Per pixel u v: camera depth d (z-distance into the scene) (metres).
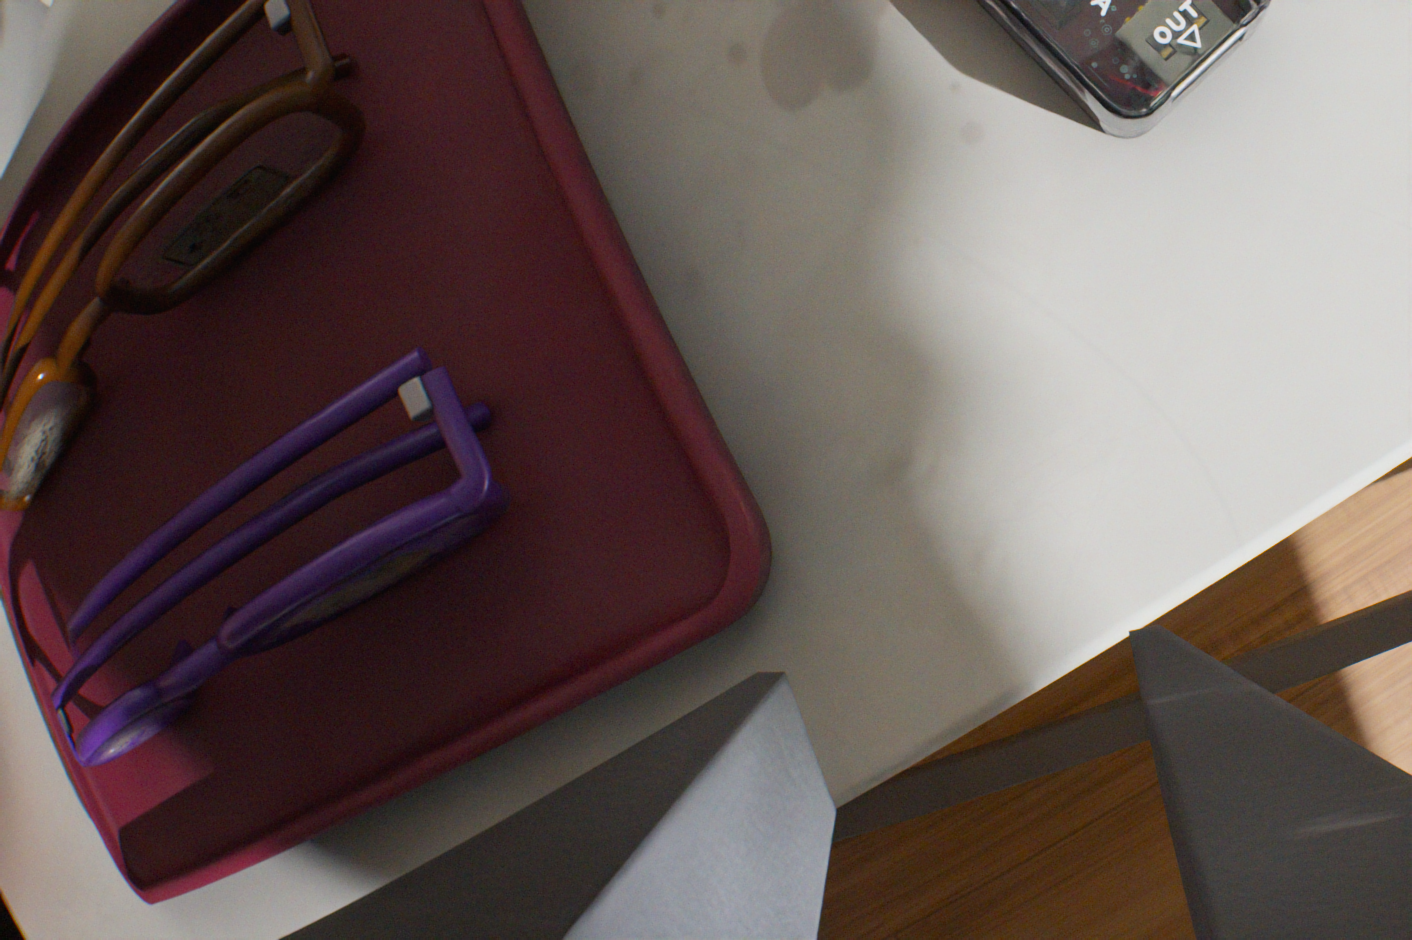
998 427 0.226
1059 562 0.225
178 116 0.212
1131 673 1.106
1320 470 0.231
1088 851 1.088
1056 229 0.230
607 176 0.224
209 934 0.196
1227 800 0.056
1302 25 0.238
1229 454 0.230
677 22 0.227
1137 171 0.233
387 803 0.208
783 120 0.228
